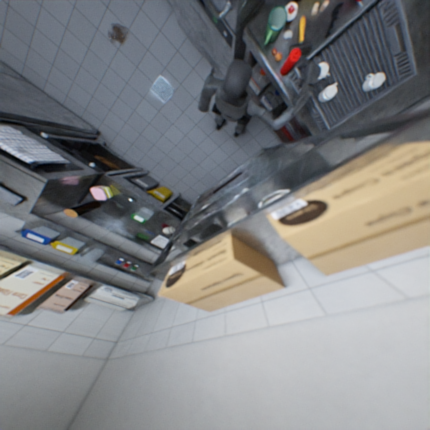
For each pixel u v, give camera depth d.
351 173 0.392
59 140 1.368
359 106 0.991
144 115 1.695
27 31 1.326
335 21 0.769
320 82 0.917
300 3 0.746
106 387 0.769
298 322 0.461
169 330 0.795
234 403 0.408
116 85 1.539
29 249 1.076
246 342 0.511
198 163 2.019
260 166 1.247
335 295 0.449
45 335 0.856
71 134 1.484
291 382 0.371
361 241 0.364
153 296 1.252
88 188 1.401
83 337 0.949
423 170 0.268
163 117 1.703
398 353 0.308
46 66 1.463
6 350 0.748
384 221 0.324
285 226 0.387
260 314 0.550
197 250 0.619
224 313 0.655
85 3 1.226
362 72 0.893
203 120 1.713
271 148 1.430
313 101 0.914
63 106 1.659
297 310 0.482
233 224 0.547
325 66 0.836
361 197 0.307
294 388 0.360
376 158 0.378
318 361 0.370
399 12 0.708
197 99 1.596
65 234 1.142
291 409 0.338
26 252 1.054
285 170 0.689
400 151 0.344
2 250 0.807
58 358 0.835
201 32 1.033
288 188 0.746
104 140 1.866
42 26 1.306
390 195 0.284
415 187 0.273
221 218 0.875
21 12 1.261
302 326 0.447
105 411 0.656
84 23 1.291
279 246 0.593
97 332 1.008
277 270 0.594
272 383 0.391
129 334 1.019
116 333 1.069
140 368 0.724
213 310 0.649
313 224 0.333
